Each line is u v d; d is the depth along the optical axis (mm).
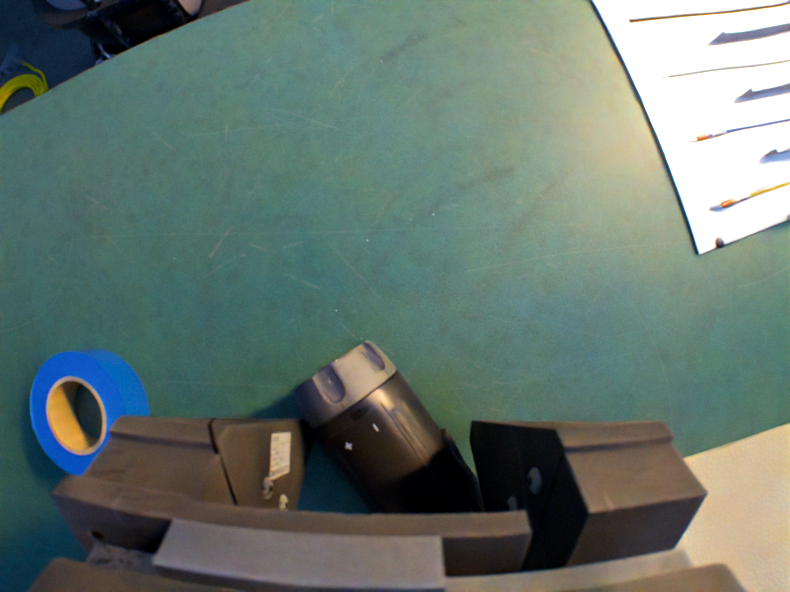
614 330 174
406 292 175
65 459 151
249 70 181
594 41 183
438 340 174
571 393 172
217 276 175
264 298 174
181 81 181
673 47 182
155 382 172
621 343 174
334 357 173
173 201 177
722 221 176
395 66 181
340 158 178
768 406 172
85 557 165
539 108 180
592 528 61
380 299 175
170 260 175
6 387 171
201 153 178
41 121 180
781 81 172
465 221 177
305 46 182
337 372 136
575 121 180
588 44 183
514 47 182
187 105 180
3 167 178
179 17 807
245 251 176
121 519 54
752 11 184
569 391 172
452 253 176
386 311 174
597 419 172
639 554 66
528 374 173
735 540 164
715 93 180
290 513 56
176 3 779
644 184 179
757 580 163
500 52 182
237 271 175
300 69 181
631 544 64
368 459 131
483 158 179
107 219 176
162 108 180
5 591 163
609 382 173
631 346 174
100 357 160
